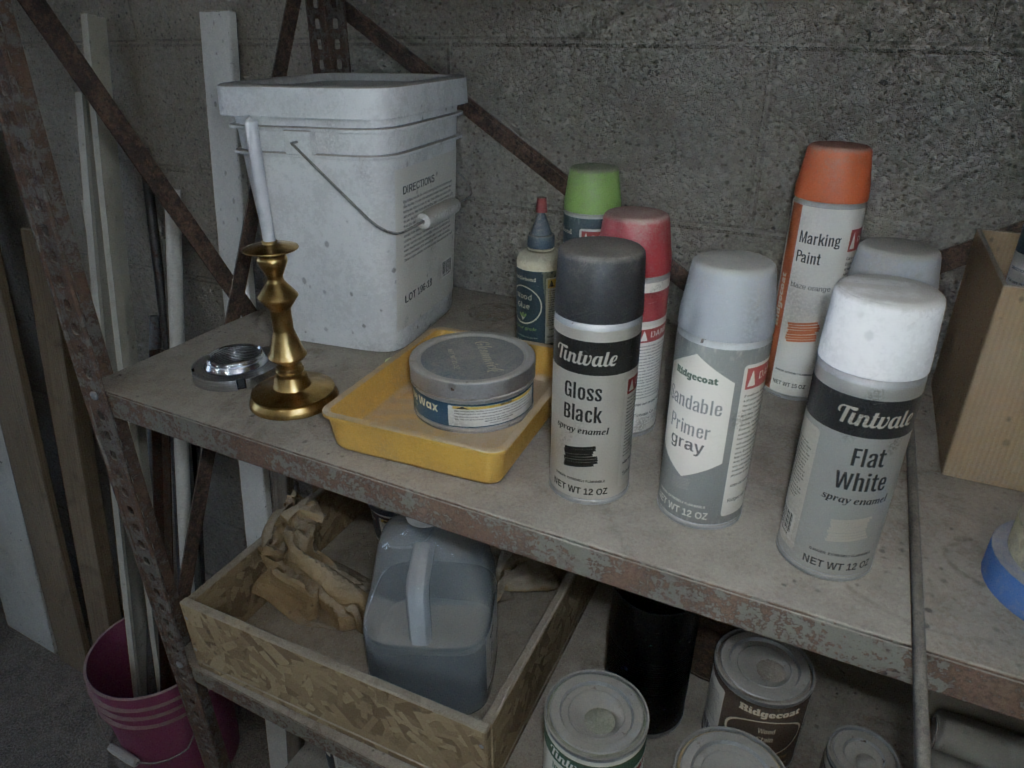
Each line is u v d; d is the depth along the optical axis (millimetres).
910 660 429
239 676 874
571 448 536
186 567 923
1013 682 404
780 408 693
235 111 703
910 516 528
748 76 762
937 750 750
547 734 705
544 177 897
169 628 890
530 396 671
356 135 685
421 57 927
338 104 664
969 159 700
